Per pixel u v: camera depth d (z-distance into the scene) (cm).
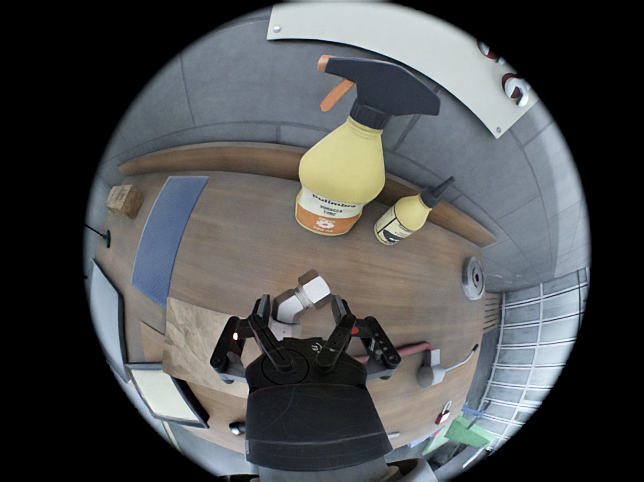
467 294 34.6
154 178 21.0
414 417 21.6
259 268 24.9
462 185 25.8
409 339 27.7
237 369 7.6
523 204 20.1
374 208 34.1
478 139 14.4
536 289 99.7
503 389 78.6
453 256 37.3
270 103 16.0
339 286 27.5
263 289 24.2
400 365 25.6
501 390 81.3
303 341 11.0
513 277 81.5
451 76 6.5
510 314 144.5
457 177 24.4
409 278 31.5
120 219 13.4
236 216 26.1
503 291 158.5
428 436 67.7
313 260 27.6
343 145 12.9
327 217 23.2
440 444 67.3
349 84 7.3
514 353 100.8
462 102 10.0
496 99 5.3
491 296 163.5
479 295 33.8
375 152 13.4
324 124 20.5
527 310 108.7
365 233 31.7
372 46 6.1
